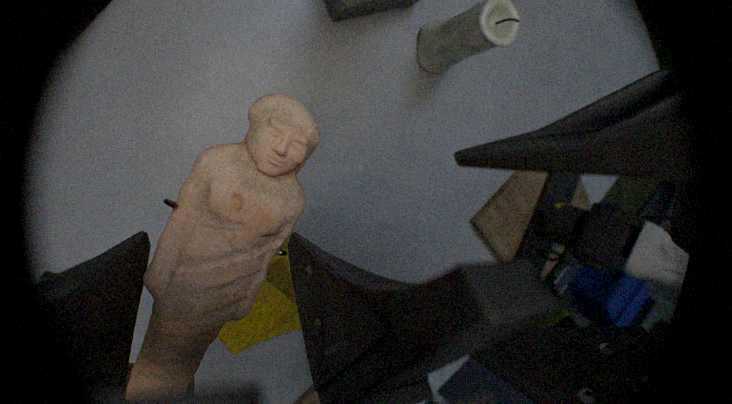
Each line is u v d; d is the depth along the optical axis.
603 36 0.445
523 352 0.105
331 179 0.347
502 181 0.435
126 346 0.094
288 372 0.390
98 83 0.246
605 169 0.060
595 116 0.086
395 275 0.410
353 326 0.083
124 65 0.251
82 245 0.272
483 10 0.242
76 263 0.273
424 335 0.057
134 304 0.104
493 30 0.254
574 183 0.458
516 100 0.410
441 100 0.370
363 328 0.077
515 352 0.105
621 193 1.968
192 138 0.288
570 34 0.418
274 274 0.347
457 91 0.375
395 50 0.336
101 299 0.074
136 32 0.247
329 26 0.306
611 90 0.479
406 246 0.405
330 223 0.359
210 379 0.354
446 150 0.390
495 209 0.424
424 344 0.057
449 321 0.051
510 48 0.387
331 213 0.357
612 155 0.058
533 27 0.392
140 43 0.251
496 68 0.387
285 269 0.350
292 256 0.143
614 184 1.910
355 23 0.314
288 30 0.294
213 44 0.274
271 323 0.352
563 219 0.407
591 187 0.515
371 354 0.075
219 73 0.282
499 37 0.252
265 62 0.294
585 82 0.451
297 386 0.400
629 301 1.356
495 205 0.422
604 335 0.106
